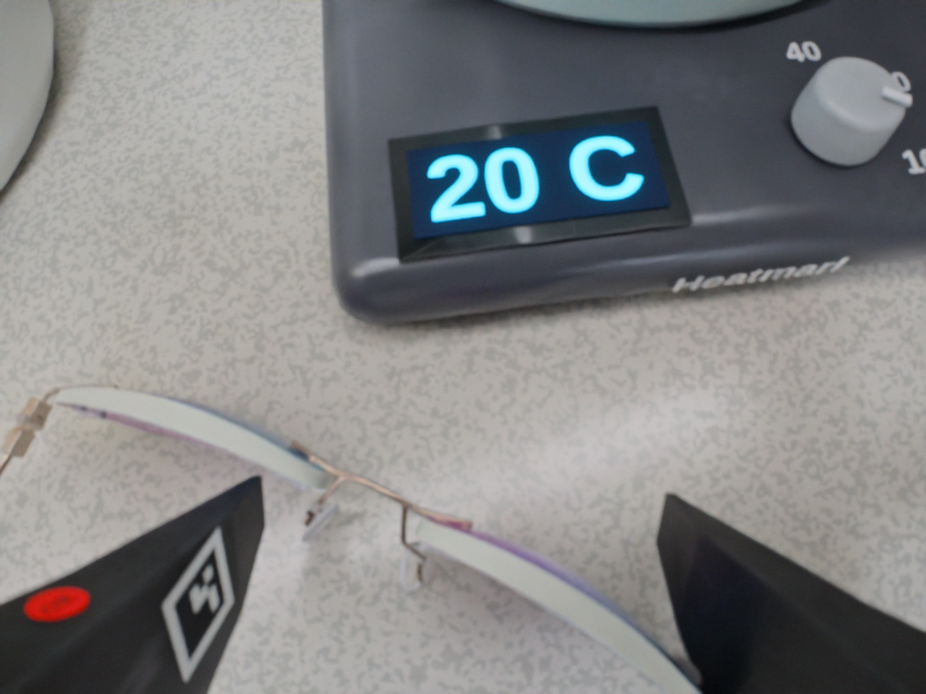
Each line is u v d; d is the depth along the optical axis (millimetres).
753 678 74
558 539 116
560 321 131
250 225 144
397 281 115
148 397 97
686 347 127
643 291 124
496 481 121
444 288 116
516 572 85
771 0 122
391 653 111
